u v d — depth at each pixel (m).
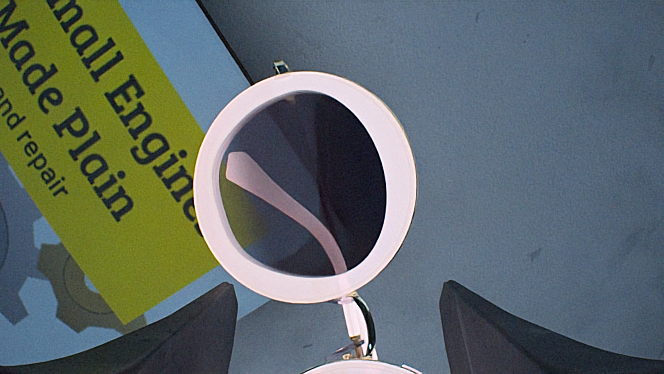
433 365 0.230
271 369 0.224
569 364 0.072
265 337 0.221
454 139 0.215
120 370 0.072
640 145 0.223
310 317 0.221
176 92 0.170
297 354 0.223
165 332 0.095
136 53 0.167
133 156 0.172
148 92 0.169
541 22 0.211
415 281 0.223
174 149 0.173
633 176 0.225
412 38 0.207
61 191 0.172
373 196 0.134
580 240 0.227
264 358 0.222
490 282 0.226
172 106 0.171
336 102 0.137
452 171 0.217
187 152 0.174
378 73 0.208
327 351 0.224
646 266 0.233
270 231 0.139
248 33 0.202
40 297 0.178
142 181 0.174
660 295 0.236
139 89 0.169
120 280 0.179
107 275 0.179
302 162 0.138
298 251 0.137
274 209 0.139
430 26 0.207
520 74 0.213
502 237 0.223
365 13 0.204
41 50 0.163
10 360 0.181
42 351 0.182
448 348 0.136
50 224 0.174
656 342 0.240
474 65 0.211
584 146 0.220
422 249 0.221
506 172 0.219
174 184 0.175
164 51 0.167
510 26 0.210
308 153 0.137
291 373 0.225
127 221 0.176
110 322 0.182
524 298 0.229
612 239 0.228
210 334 0.118
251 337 0.221
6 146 0.168
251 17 0.201
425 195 0.217
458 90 0.212
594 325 0.235
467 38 0.209
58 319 0.180
